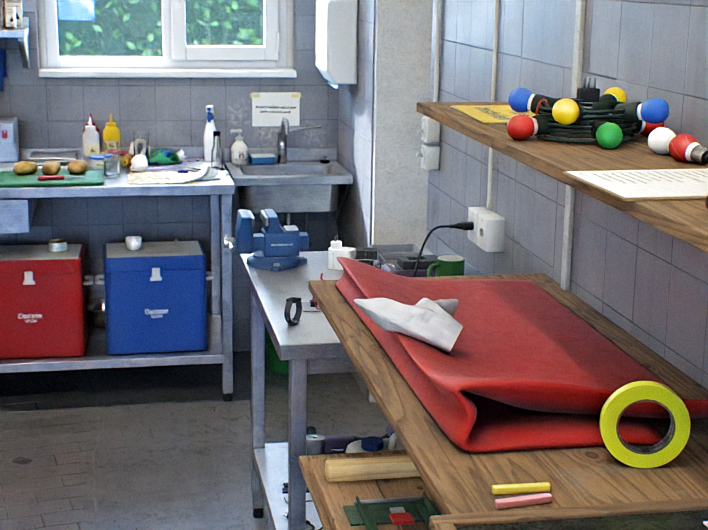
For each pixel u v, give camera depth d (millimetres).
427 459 1816
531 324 2485
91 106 5422
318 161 5630
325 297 2695
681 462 1821
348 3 5081
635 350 2353
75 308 4966
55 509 4096
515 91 2266
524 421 1904
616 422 1784
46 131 5411
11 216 4767
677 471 1788
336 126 5639
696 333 2179
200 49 5514
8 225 4772
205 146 5372
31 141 5409
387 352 2285
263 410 3962
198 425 4852
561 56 2797
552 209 2882
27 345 4970
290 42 5606
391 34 4803
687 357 2217
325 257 3864
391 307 2199
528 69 3022
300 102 5585
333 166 5498
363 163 5088
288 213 5405
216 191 4883
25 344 4968
